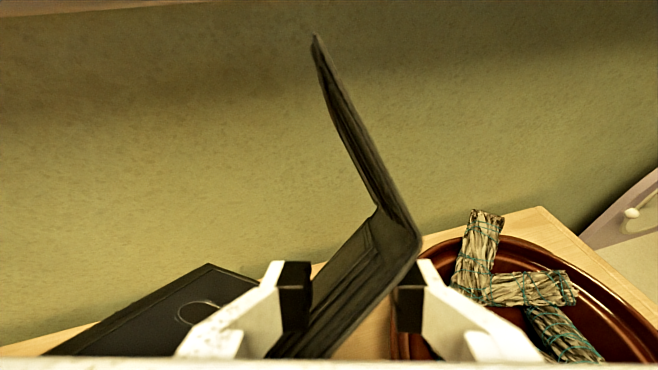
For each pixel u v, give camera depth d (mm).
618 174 474
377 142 269
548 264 293
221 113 206
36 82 162
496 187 391
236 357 57
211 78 187
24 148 185
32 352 293
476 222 283
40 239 239
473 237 281
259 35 177
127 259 286
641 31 264
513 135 320
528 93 280
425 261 90
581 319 273
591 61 273
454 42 218
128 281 311
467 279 274
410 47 211
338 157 269
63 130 184
